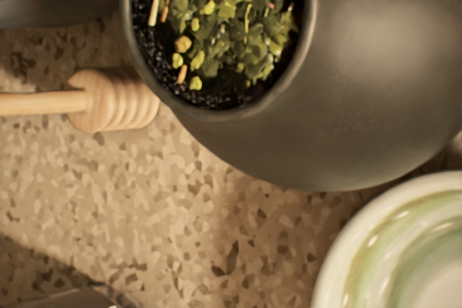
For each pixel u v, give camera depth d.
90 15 0.398
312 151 0.291
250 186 0.385
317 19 0.266
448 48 0.283
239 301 0.391
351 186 0.310
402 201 0.331
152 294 0.411
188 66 0.287
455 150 0.346
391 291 0.349
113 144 0.415
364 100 0.281
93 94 0.384
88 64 0.419
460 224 0.334
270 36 0.273
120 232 0.416
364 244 0.343
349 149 0.291
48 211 0.434
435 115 0.292
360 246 0.343
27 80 0.435
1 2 0.353
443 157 0.348
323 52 0.271
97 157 0.419
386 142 0.292
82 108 0.383
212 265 0.396
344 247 0.341
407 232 0.341
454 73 0.287
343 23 0.271
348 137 0.288
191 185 0.398
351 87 0.278
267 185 0.382
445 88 0.288
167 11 0.289
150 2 0.292
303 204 0.375
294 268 0.379
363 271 0.348
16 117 0.439
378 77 0.279
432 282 0.343
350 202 0.366
